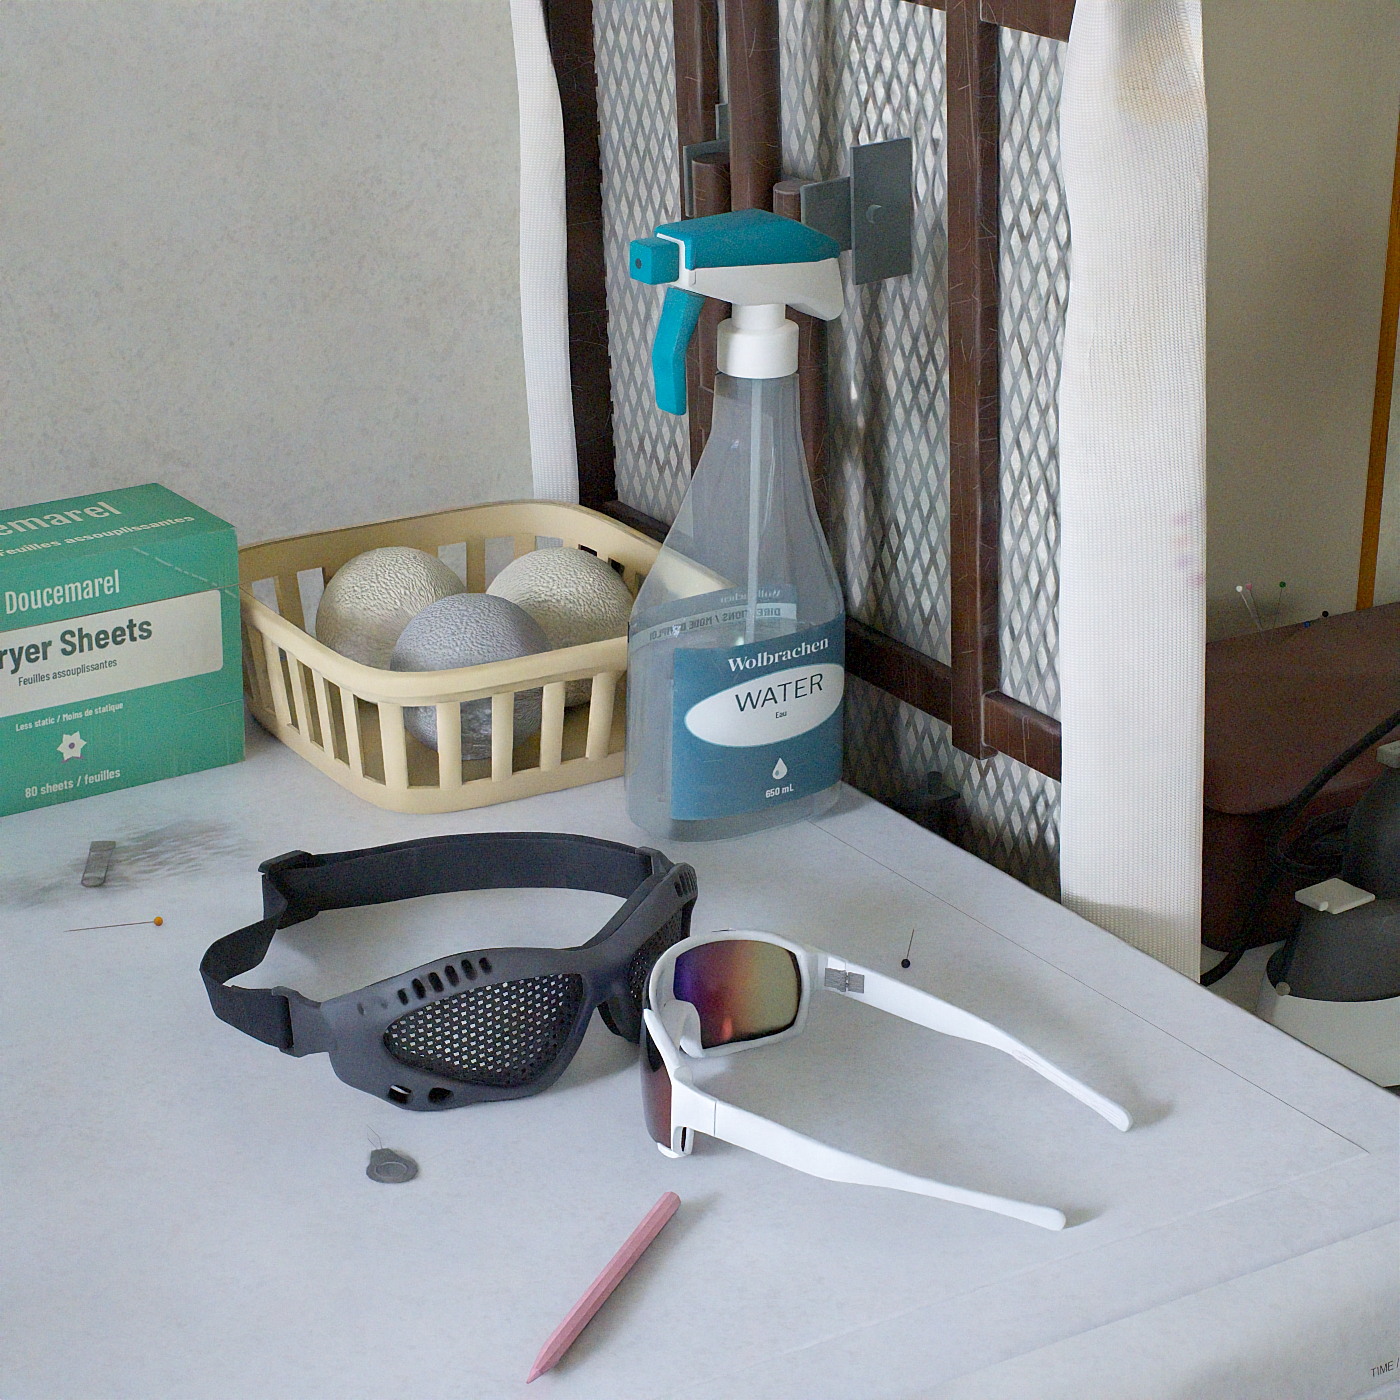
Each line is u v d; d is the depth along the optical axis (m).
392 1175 1.183
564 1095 1.242
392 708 1.450
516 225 1.798
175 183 1.683
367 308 1.764
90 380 1.691
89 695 1.477
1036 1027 1.298
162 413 1.719
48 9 1.620
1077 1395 1.070
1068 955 1.360
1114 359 1.346
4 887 1.405
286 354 1.747
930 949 1.361
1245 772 1.824
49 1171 1.184
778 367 1.408
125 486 1.720
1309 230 2.061
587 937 1.367
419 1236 1.147
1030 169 1.405
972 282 1.438
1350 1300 1.129
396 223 1.758
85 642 1.468
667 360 1.387
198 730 1.515
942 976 1.339
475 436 1.824
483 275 1.796
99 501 1.526
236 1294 1.111
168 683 1.499
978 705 1.511
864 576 1.588
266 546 1.597
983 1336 1.095
